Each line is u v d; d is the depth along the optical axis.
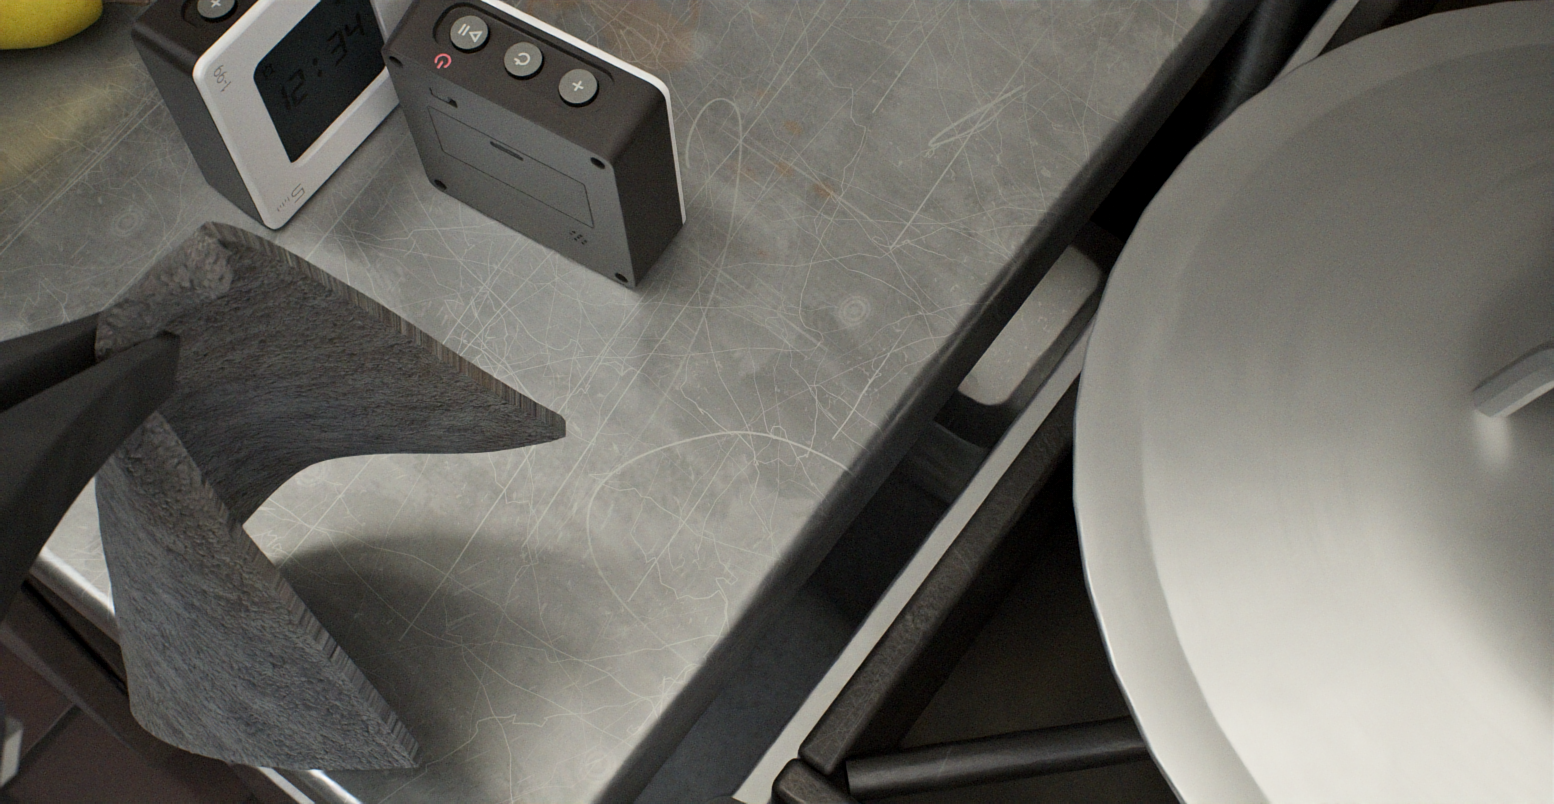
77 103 0.607
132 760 1.439
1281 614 0.393
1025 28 0.625
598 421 0.558
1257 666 0.391
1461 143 0.444
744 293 0.579
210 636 0.412
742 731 1.198
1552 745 0.373
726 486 0.550
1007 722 0.624
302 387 0.428
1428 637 0.384
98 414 0.334
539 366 0.566
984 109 0.610
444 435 0.466
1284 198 0.443
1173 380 0.423
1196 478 0.410
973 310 0.578
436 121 0.547
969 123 0.608
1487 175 0.436
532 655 0.526
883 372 0.567
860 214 0.592
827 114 0.609
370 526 0.542
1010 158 0.602
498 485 0.549
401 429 0.461
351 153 0.600
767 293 0.579
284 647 0.404
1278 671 0.389
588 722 0.517
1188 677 0.394
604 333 0.572
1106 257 1.179
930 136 0.605
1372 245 0.429
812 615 1.233
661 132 0.528
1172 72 0.621
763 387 0.564
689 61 0.617
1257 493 0.405
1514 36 0.469
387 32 0.581
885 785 0.510
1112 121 0.609
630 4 0.627
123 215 0.588
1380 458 0.400
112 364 0.345
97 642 1.120
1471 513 0.392
